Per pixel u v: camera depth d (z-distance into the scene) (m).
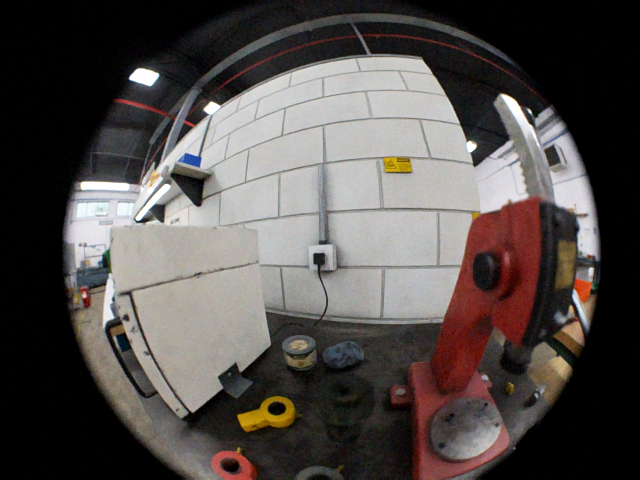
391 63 0.403
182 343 0.161
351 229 0.566
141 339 0.094
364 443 0.128
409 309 0.536
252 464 0.066
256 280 0.366
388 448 0.110
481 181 4.577
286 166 0.606
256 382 0.263
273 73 1.618
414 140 0.467
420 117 0.441
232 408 0.175
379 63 0.421
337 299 0.603
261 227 0.662
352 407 0.118
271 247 0.657
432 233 0.493
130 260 0.097
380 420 0.172
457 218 0.461
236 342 0.280
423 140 0.457
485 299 0.125
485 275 0.095
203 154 0.762
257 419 0.153
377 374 0.295
